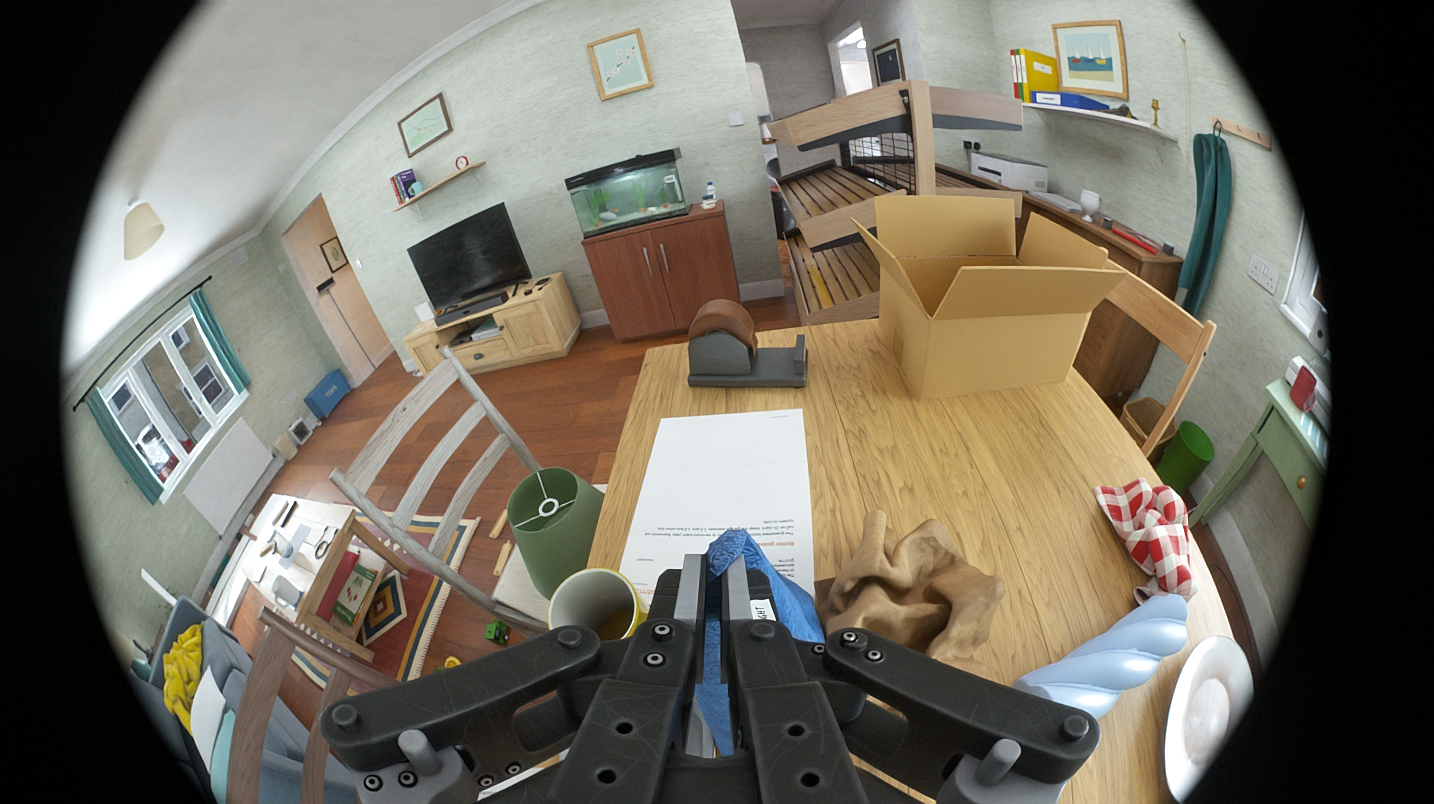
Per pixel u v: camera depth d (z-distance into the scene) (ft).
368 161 6.052
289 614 2.164
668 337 7.747
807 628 0.501
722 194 6.949
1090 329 3.318
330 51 2.333
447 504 5.200
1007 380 1.481
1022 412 1.378
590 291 8.480
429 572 4.142
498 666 0.171
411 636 3.321
